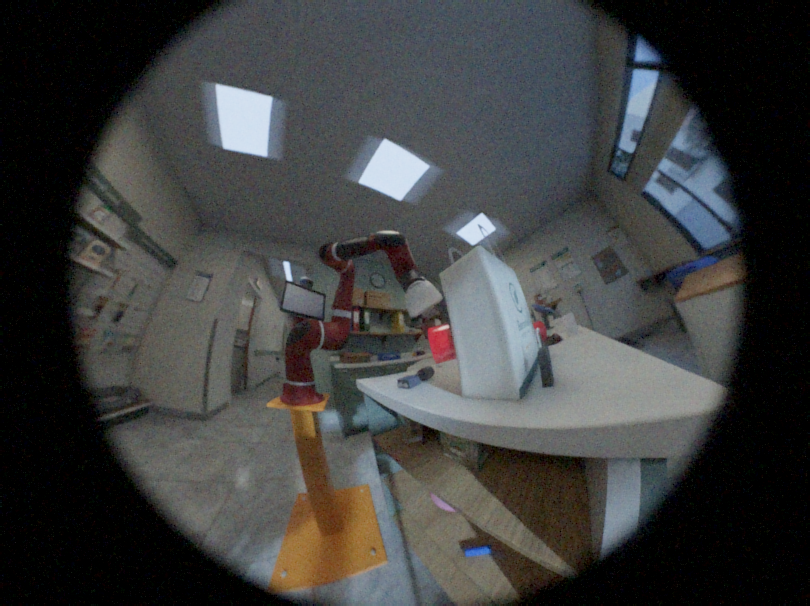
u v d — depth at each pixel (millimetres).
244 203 929
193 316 502
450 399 205
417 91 494
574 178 923
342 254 560
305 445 247
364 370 1355
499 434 81
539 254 2088
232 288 1067
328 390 1314
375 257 2638
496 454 156
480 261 228
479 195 1573
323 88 348
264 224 1343
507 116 576
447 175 1324
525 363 162
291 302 518
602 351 85
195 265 623
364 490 261
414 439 293
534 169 1042
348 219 1757
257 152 548
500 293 195
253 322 1863
